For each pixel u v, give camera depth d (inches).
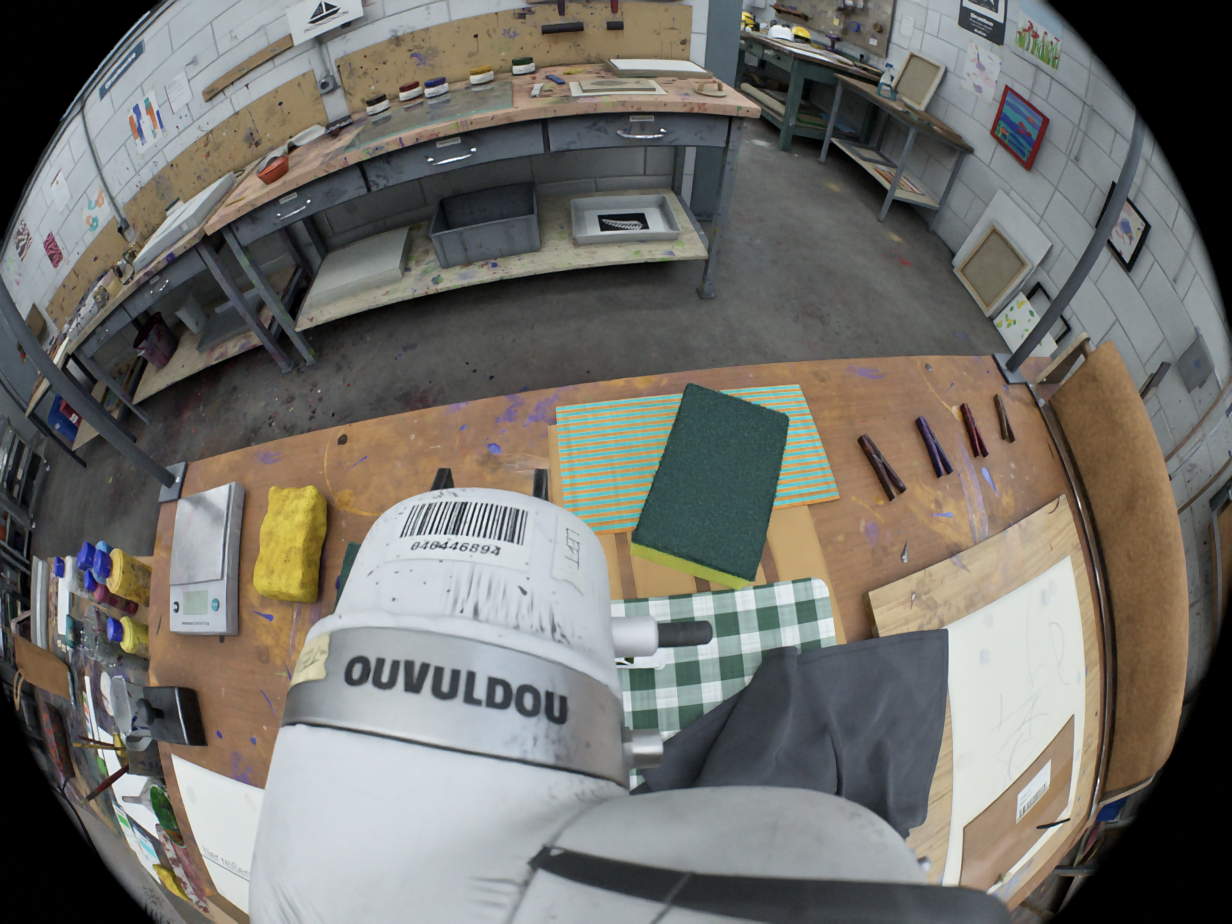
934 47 44.26
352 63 36.45
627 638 4.11
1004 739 9.11
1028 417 16.49
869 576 13.45
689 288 67.56
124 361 61.26
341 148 35.66
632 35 42.52
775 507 14.67
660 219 63.73
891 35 55.25
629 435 16.06
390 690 2.21
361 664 2.33
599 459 15.65
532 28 39.66
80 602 15.26
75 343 30.65
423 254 61.91
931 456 15.42
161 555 13.75
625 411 16.52
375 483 15.49
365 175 38.99
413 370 61.18
